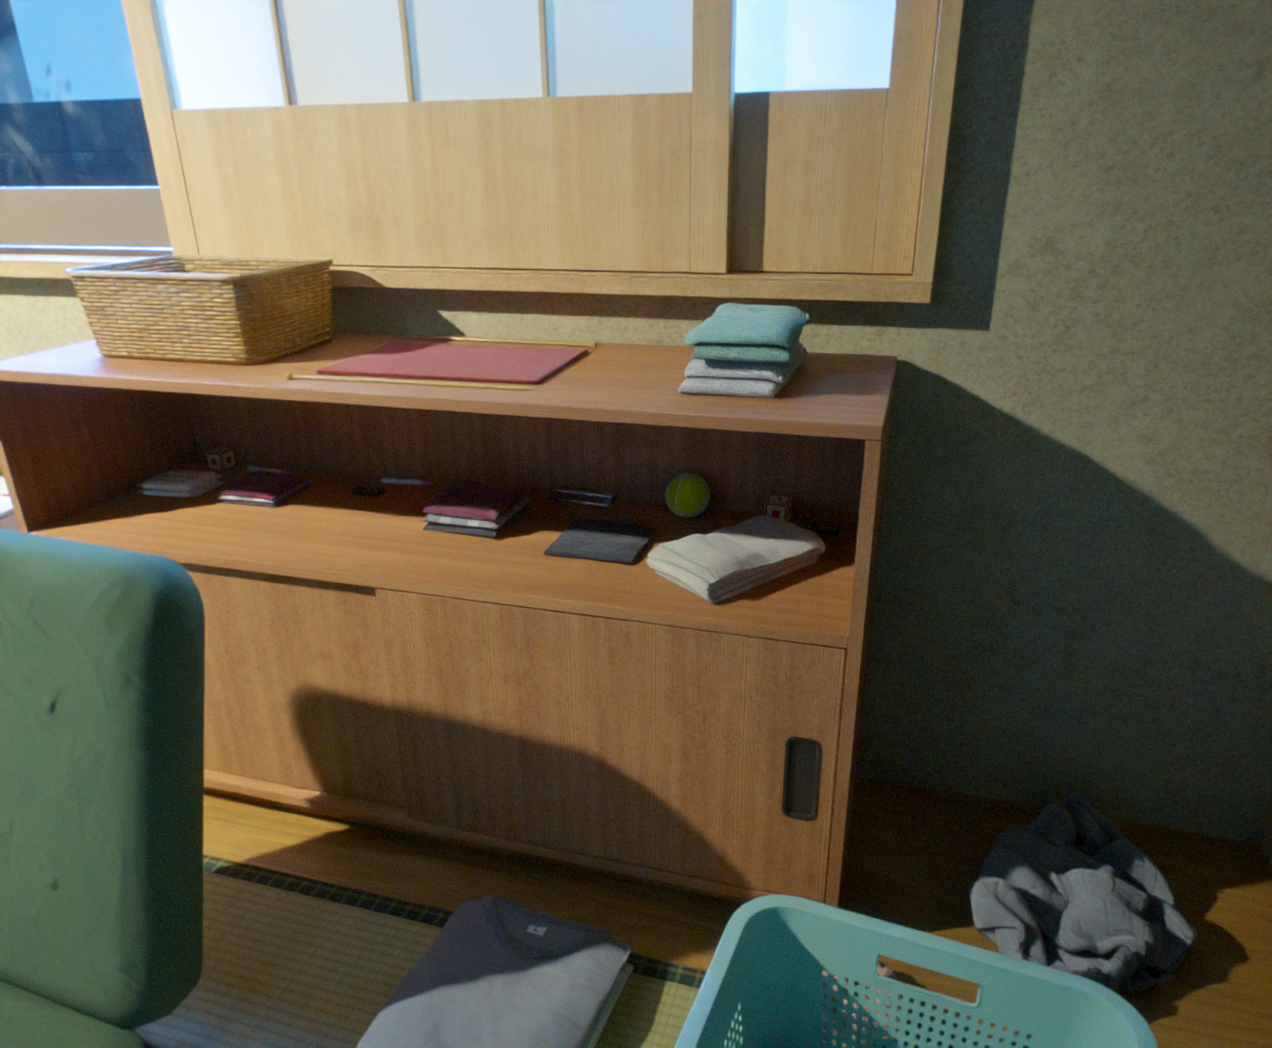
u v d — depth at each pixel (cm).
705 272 123.2
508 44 120.6
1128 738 135.2
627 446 138.9
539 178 124.9
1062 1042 85.0
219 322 119.9
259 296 120.3
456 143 126.4
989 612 134.1
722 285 122.5
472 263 132.4
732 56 112.9
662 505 140.1
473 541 128.0
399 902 127.0
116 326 125.0
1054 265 114.5
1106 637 130.5
